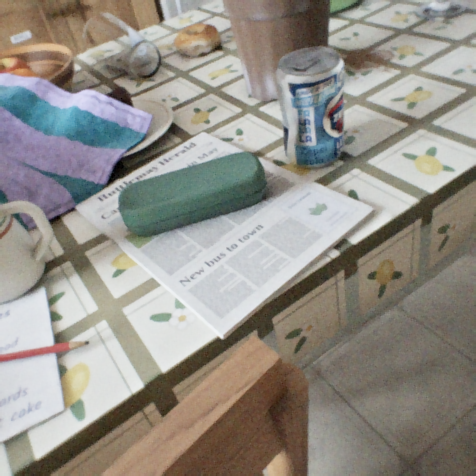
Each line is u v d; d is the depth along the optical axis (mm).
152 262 453
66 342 408
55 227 540
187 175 487
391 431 1033
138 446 190
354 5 898
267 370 205
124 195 480
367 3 893
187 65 833
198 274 429
